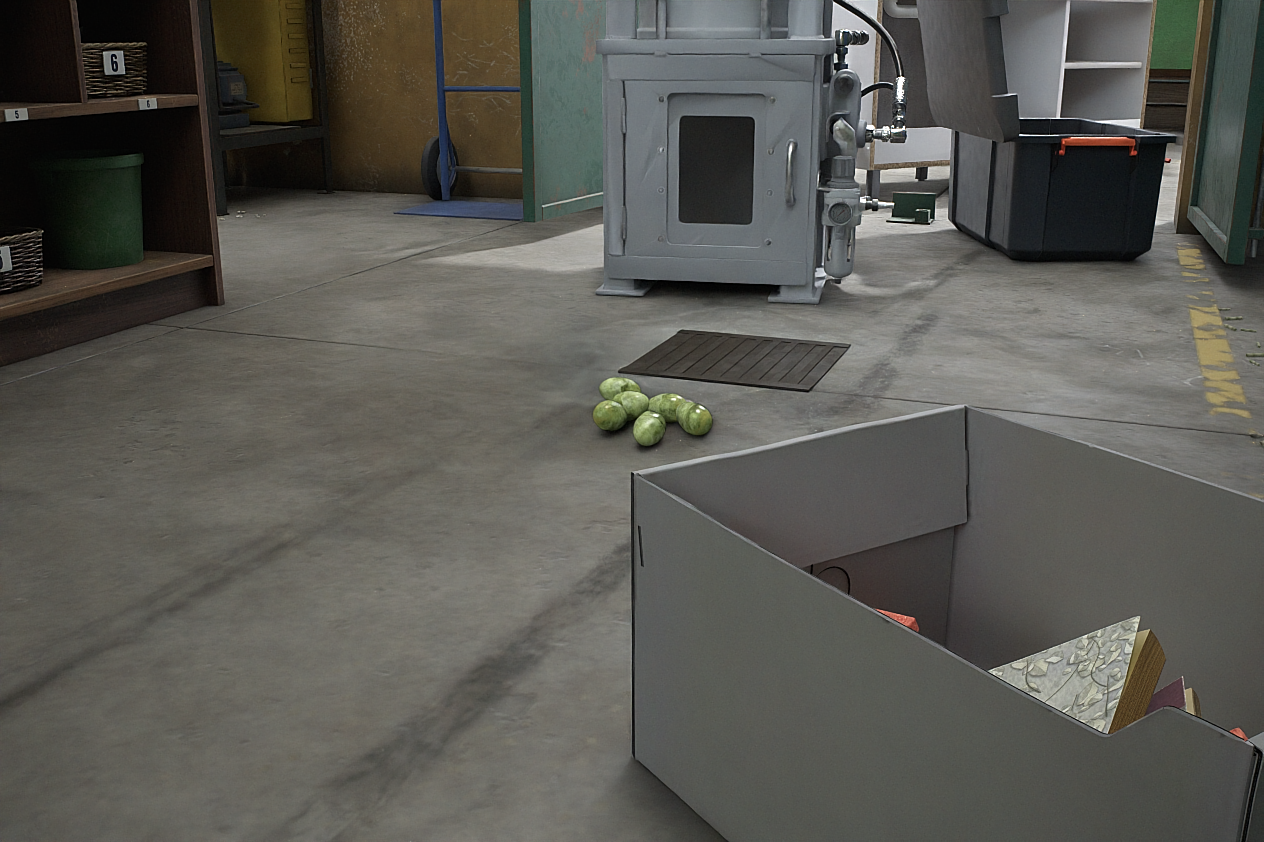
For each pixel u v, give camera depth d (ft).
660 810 2.757
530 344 6.892
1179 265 9.209
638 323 7.381
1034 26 13.433
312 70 13.415
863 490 3.073
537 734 3.059
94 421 5.546
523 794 2.817
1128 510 2.854
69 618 3.666
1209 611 2.704
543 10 9.936
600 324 7.359
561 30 10.211
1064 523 3.016
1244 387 6.027
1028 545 3.120
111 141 7.849
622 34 7.723
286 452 5.127
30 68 6.730
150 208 7.881
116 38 7.615
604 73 7.791
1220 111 9.455
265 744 3.015
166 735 3.052
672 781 2.808
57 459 5.048
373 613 3.701
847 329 7.220
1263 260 9.421
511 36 12.460
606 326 7.308
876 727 2.133
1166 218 11.560
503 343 6.916
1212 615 2.699
